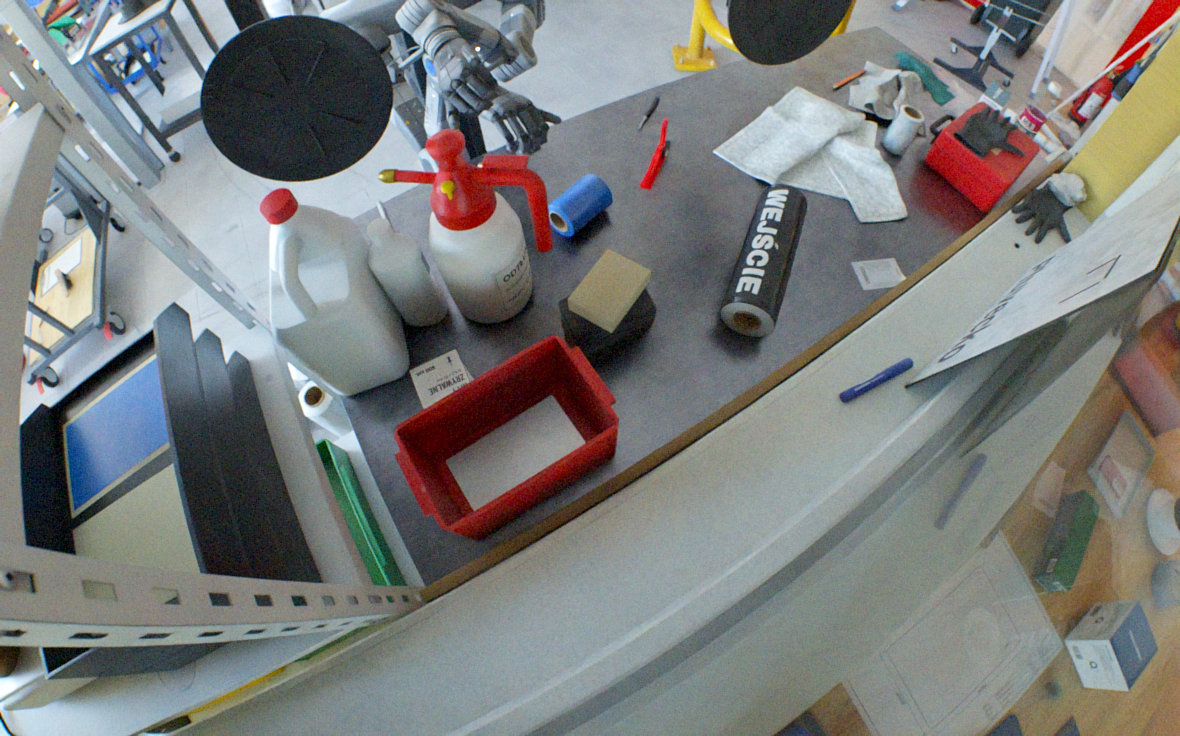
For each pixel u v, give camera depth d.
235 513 0.402
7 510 0.135
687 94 1.015
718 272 0.811
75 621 0.143
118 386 0.449
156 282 1.903
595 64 2.403
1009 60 2.675
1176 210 0.315
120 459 0.413
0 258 0.176
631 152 0.933
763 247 0.727
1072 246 0.594
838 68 1.082
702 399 0.720
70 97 1.512
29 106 0.248
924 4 2.955
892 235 0.847
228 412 0.486
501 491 0.663
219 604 0.353
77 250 1.772
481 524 0.575
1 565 0.118
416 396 0.730
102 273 1.728
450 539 0.643
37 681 0.345
